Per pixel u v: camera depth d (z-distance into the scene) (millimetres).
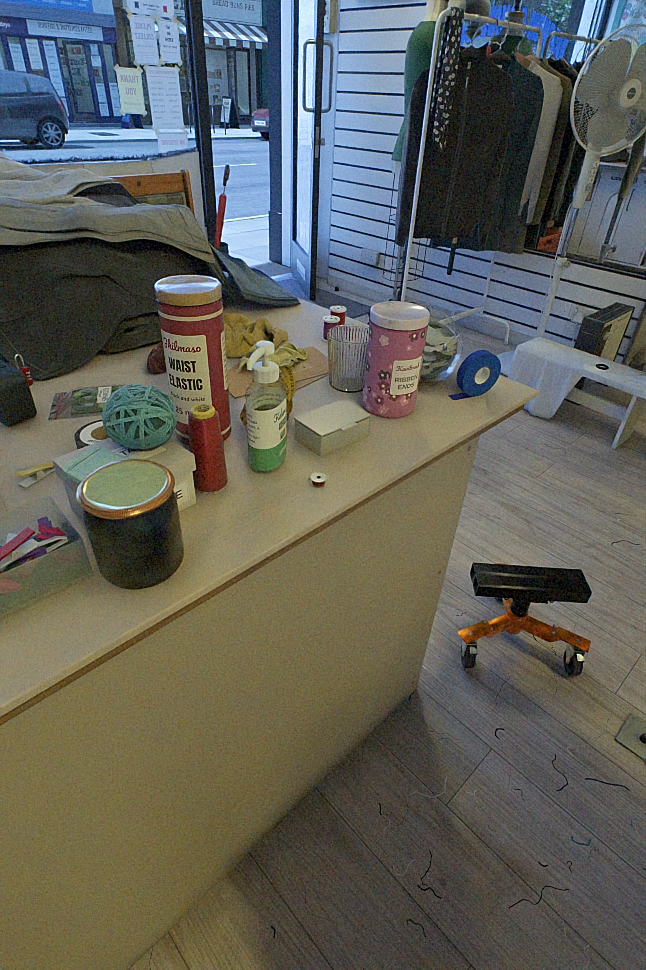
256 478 701
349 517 745
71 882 678
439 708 1343
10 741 499
